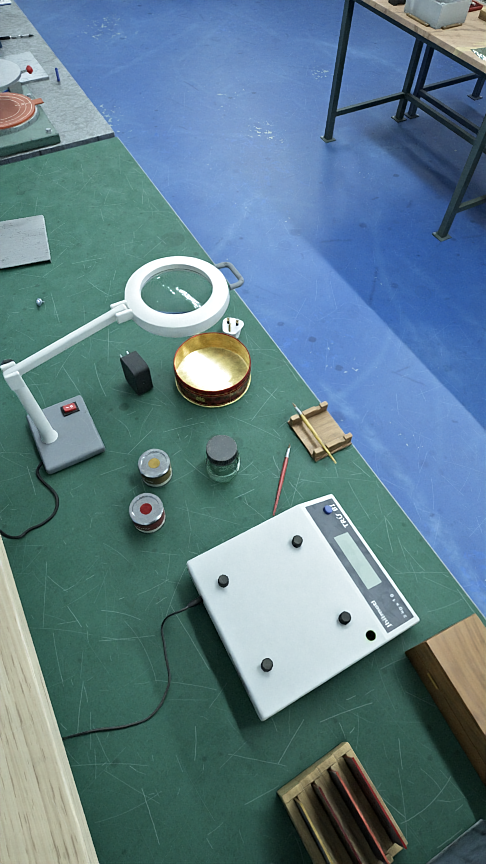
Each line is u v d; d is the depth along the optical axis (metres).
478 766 0.716
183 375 1.108
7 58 1.916
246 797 0.708
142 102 3.509
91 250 1.336
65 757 0.291
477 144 2.329
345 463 1.001
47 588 0.858
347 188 2.994
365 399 2.154
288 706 0.769
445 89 3.696
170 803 0.702
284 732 0.751
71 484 0.965
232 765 0.728
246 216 2.829
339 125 3.389
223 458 0.903
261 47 4.026
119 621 0.832
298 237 2.737
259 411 1.065
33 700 0.295
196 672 0.792
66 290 1.253
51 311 1.212
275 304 2.455
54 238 1.360
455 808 0.705
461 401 2.157
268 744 0.742
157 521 0.884
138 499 0.897
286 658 0.737
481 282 2.568
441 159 3.184
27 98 1.668
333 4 4.540
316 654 0.741
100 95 3.552
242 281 0.881
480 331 2.382
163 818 0.693
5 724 0.288
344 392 2.172
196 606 0.847
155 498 0.895
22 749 0.282
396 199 2.943
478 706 0.681
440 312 2.446
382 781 0.720
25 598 0.849
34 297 1.237
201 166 3.092
